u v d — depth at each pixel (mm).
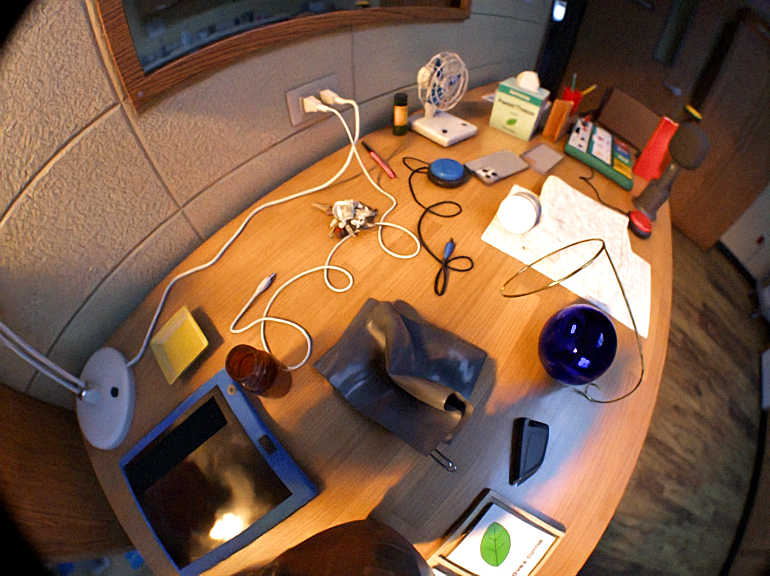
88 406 198
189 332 307
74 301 213
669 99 1212
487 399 297
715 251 1619
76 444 183
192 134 289
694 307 1255
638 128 992
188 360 286
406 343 292
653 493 686
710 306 1267
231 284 359
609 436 264
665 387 977
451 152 560
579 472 242
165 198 306
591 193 530
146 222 294
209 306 336
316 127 479
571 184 539
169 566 123
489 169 519
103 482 156
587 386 290
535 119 568
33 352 112
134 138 214
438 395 222
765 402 728
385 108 596
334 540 101
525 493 234
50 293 168
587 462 248
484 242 424
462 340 336
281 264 382
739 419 782
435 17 467
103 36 92
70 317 210
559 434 271
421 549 199
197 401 250
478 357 315
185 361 284
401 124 559
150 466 189
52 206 141
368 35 409
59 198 147
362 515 219
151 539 138
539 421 281
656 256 444
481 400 296
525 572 167
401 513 223
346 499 227
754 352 1037
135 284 317
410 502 230
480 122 659
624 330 350
